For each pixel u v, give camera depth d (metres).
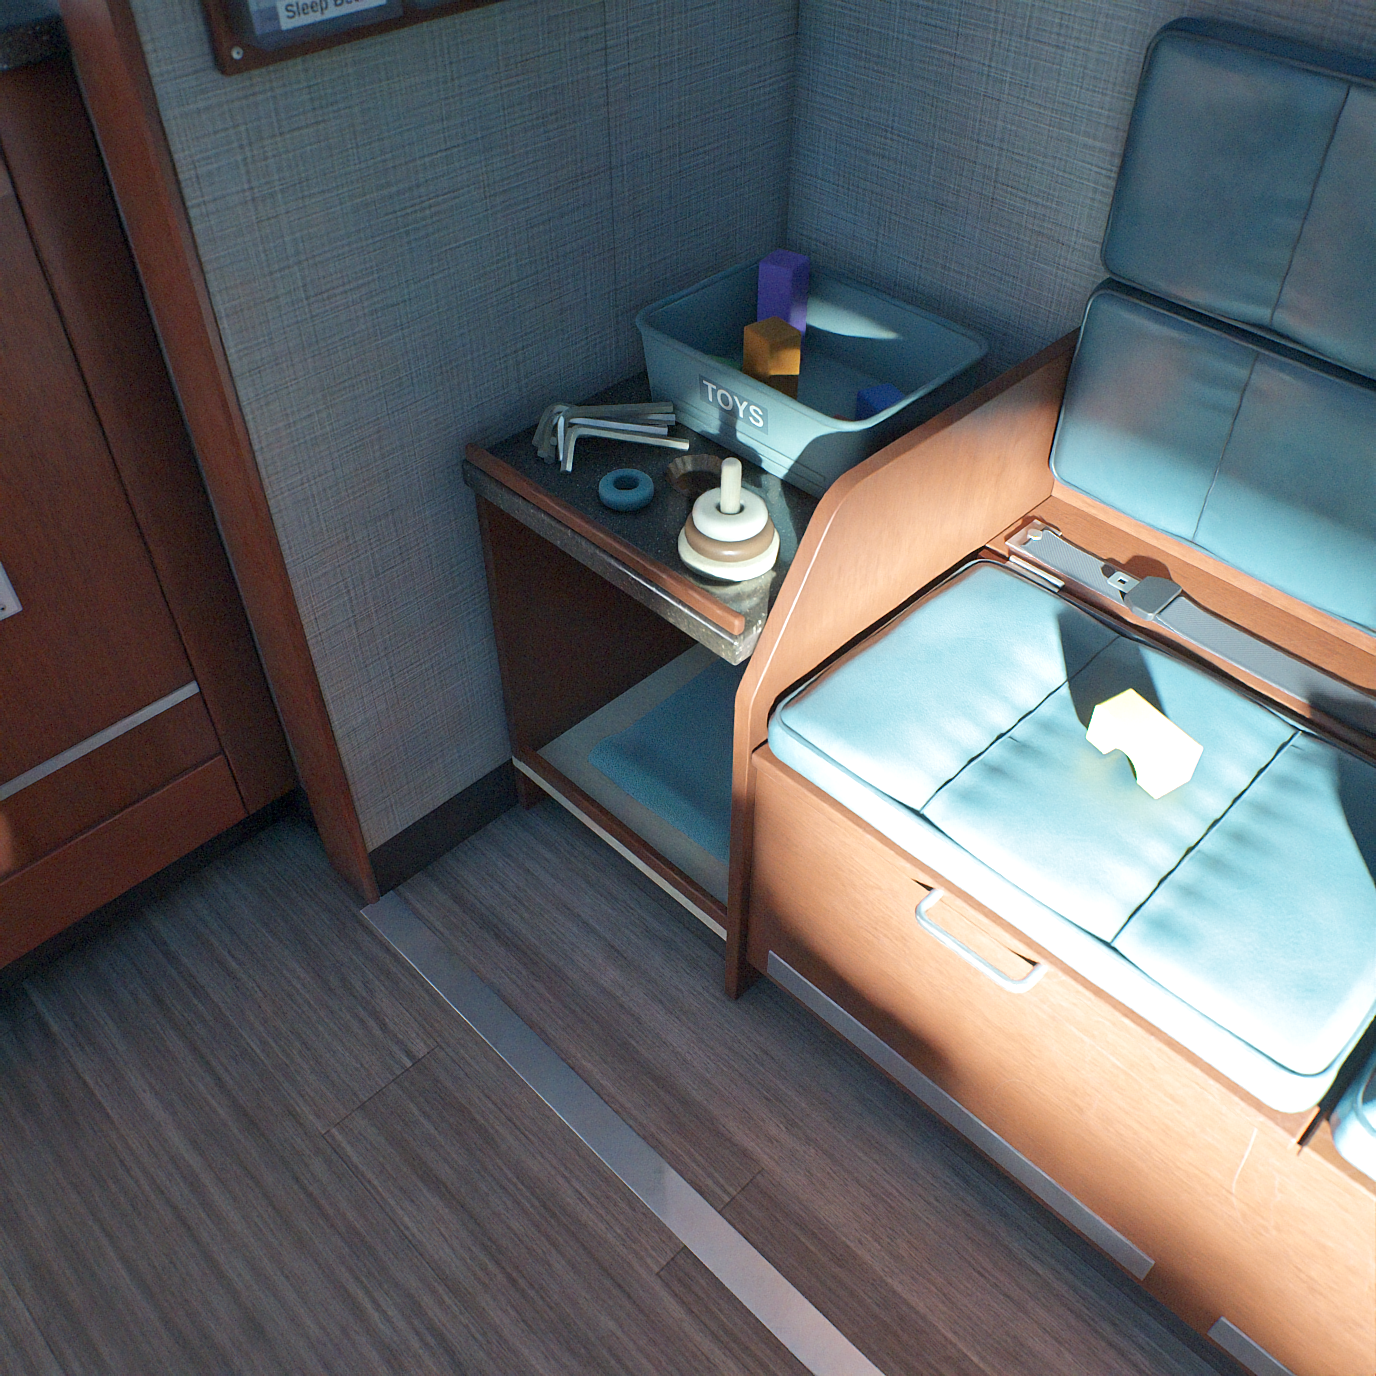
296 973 1.419
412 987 1.406
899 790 1.003
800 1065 1.336
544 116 1.096
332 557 1.177
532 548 1.345
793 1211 1.222
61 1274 1.175
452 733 1.438
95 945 1.446
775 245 1.412
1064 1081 1.027
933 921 0.980
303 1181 1.244
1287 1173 0.882
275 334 1.014
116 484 1.138
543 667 1.465
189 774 1.366
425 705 1.380
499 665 1.431
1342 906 0.908
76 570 1.152
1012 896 0.939
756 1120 1.291
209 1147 1.269
